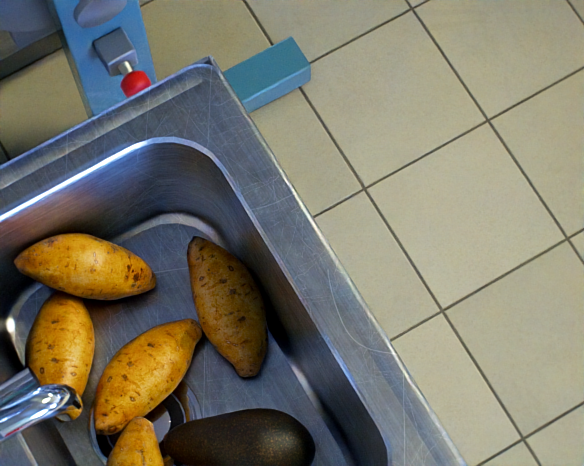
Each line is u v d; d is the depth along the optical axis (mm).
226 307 1143
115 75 1646
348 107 2057
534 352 1945
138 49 1702
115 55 1617
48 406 951
